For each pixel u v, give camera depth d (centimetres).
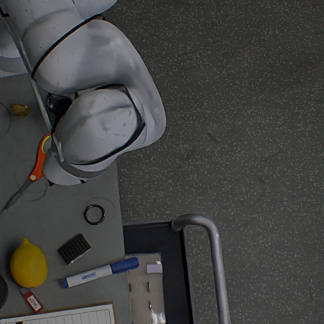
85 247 134.5
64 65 89.9
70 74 90.5
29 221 136.2
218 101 248.0
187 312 157.1
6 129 140.7
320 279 234.1
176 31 253.9
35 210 136.8
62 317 130.6
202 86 249.1
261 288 231.9
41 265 129.3
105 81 95.0
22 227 135.8
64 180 97.5
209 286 230.8
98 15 94.7
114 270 133.3
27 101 142.5
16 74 143.7
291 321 229.7
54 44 90.0
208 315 228.3
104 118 87.0
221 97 248.5
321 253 236.5
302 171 243.6
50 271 134.0
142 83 92.2
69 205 137.6
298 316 230.3
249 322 228.7
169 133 243.6
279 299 231.4
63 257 133.7
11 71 142.7
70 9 93.2
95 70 92.3
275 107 249.1
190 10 256.6
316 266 235.2
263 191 240.7
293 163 244.1
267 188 241.1
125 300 133.6
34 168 139.0
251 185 240.9
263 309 230.1
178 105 246.5
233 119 246.7
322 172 244.1
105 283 134.2
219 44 253.9
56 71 90.0
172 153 241.8
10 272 133.3
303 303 231.6
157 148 241.9
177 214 236.4
